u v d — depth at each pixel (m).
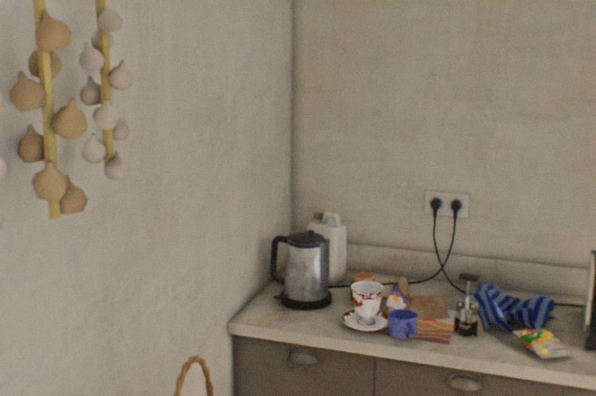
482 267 2.762
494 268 2.748
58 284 1.592
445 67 2.657
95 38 1.515
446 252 2.814
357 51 2.741
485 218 2.738
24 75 1.332
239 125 2.411
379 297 2.382
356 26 2.721
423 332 2.382
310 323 2.449
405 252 2.841
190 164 2.114
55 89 1.526
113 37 1.536
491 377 2.257
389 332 2.356
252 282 2.637
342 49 2.757
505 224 2.721
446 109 2.690
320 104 2.832
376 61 2.728
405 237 2.850
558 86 2.555
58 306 1.598
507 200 2.698
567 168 2.608
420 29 2.654
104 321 1.771
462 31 2.611
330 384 2.434
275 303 2.605
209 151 2.221
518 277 2.729
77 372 1.685
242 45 2.379
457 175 2.733
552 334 2.278
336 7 2.728
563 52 2.525
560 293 2.695
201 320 2.271
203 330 2.291
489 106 2.642
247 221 2.545
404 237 2.851
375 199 2.852
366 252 2.890
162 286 2.022
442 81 2.672
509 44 2.573
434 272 2.823
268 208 2.721
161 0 1.887
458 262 2.785
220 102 2.263
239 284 2.527
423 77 2.689
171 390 2.126
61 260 1.594
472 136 2.684
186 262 2.144
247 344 2.496
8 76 1.394
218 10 2.196
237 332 2.450
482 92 2.638
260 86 2.549
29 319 1.512
